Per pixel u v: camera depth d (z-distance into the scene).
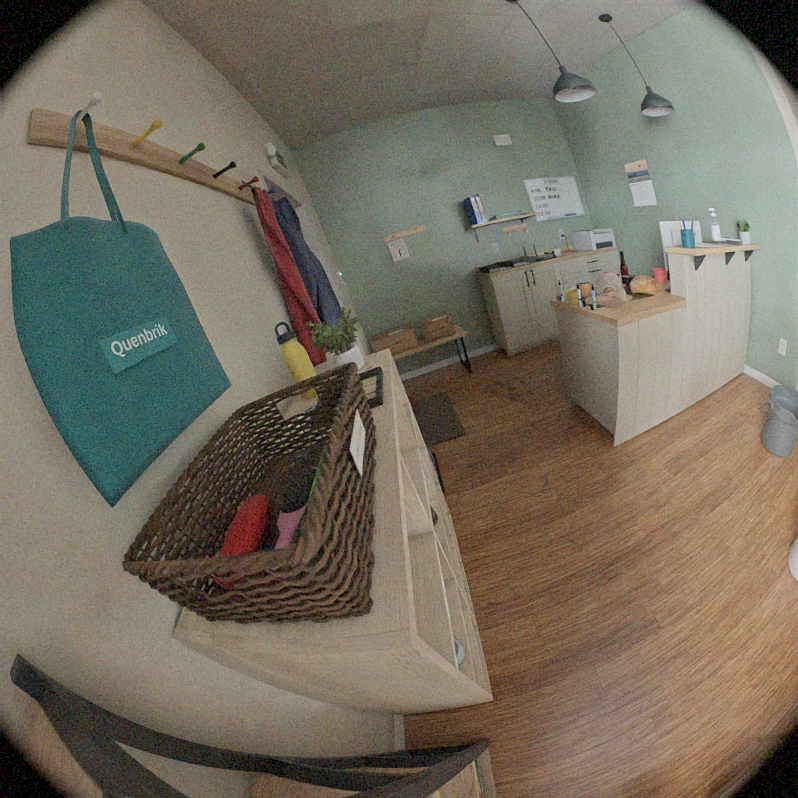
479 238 2.610
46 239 0.126
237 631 0.228
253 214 0.937
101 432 0.218
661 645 0.485
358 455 0.313
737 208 0.664
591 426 1.582
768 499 0.537
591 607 0.762
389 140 2.081
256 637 0.220
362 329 2.987
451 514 1.459
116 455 0.233
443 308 2.956
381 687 0.285
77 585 0.143
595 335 1.265
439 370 3.198
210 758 0.117
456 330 2.810
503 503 1.390
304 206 1.966
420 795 0.110
